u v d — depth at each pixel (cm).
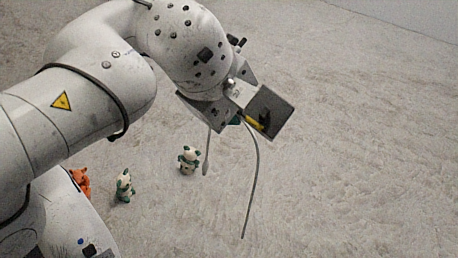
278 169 102.1
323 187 99.2
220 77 50.7
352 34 142.1
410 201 97.8
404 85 125.6
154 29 47.7
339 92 122.0
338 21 147.0
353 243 89.8
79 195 63.1
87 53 43.3
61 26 136.7
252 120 49.2
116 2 50.1
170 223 90.8
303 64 129.9
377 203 97.0
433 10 138.9
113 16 48.9
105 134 42.5
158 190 96.3
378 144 109.2
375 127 113.3
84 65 42.1
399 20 145.6
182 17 47.0
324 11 150.8
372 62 132.3
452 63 134.1
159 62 48.1
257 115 49.4
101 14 48.4
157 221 91.0
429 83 126.8
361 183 100.5
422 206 97.0
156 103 115.2
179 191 96.4
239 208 94.2
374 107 118.5
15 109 38.3
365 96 121.4
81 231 58.1
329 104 118.4
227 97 52.5
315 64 130.2
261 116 47.7
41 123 38.4
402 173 103.2
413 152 108.0
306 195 97.4
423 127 114.2
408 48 138.3
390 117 116.1
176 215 92.2
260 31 140.5
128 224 90.1
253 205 94.9
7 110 38.2
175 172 99.9
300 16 147.9
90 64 42.2
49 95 39.6
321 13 149.8
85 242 57.0
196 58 46.7
